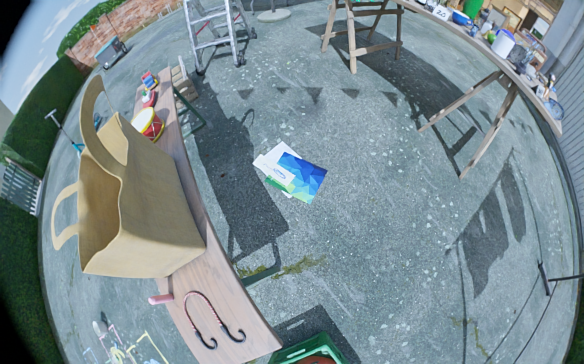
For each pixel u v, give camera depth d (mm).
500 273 732
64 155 1283
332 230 910
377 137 1120
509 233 828
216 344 325
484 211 906
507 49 357
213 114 1237
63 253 720
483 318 633
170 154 555
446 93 1322
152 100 651
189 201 487
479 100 1322
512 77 385
